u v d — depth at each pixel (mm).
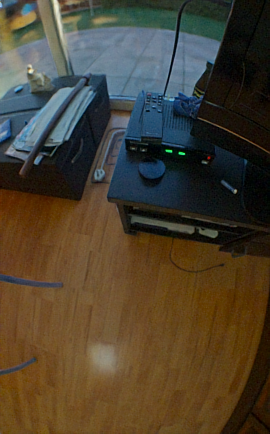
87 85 615
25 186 750
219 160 388
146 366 615
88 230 791
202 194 359
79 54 1376
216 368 602
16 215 804
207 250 775
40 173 596
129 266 750
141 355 633
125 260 757
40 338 632
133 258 760
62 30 484
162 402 546
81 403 527
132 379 592
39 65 1347
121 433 458
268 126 221
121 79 1152
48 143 504
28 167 446
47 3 272
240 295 712
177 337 659
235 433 338
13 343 606
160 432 464
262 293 711
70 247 766
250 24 85
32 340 624
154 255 765
